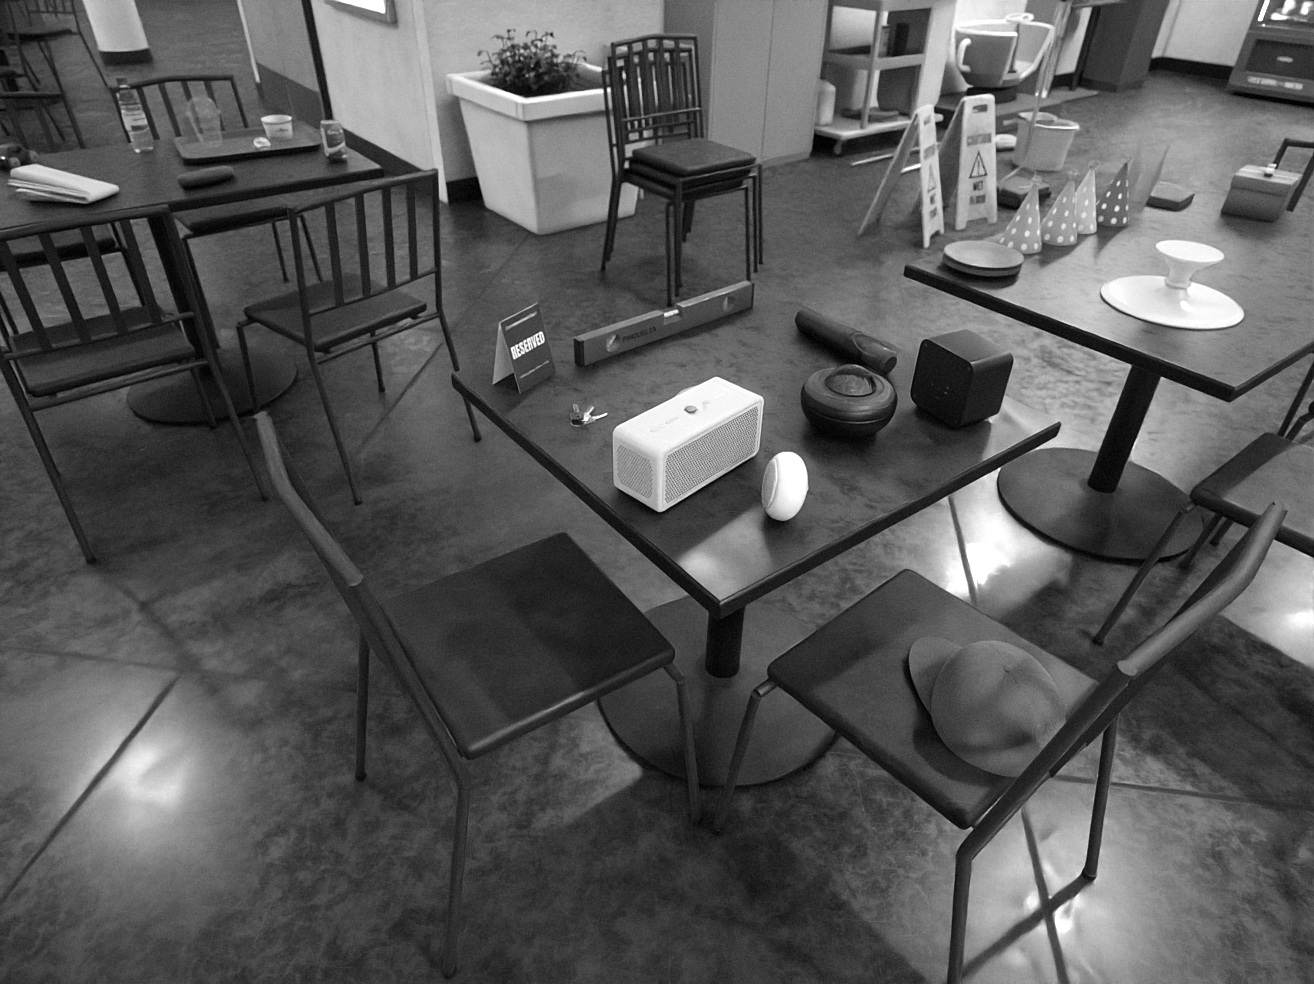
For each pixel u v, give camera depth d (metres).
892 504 1.232
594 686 1.314
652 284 3.828
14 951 1.426
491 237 4.310
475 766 1.734
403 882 1.532
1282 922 1.490
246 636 2.024
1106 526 2.361
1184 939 1.464
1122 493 2.455
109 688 1.890
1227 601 0.906
